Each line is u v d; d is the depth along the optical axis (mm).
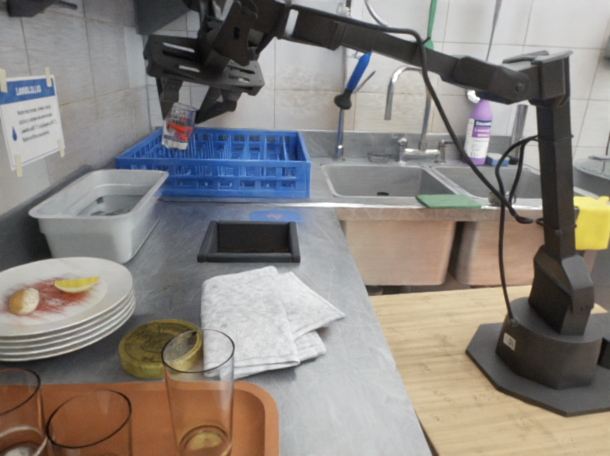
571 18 1600
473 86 485
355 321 655
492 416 572
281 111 1648
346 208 1166
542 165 574
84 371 532
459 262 1371
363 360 571
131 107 1414
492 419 567
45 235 756
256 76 593
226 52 507
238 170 1166
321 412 485
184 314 655
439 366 662
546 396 597
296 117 1659
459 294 868
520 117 1637
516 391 604
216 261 819
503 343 662
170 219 1019
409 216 1187
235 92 591
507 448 525
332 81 1621
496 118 1714
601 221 1222
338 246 910
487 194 1674
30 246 791
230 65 573
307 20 477
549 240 607
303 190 1198
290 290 687
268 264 821
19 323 545
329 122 1674
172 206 1104
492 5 1566
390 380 538
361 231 1275
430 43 1561
